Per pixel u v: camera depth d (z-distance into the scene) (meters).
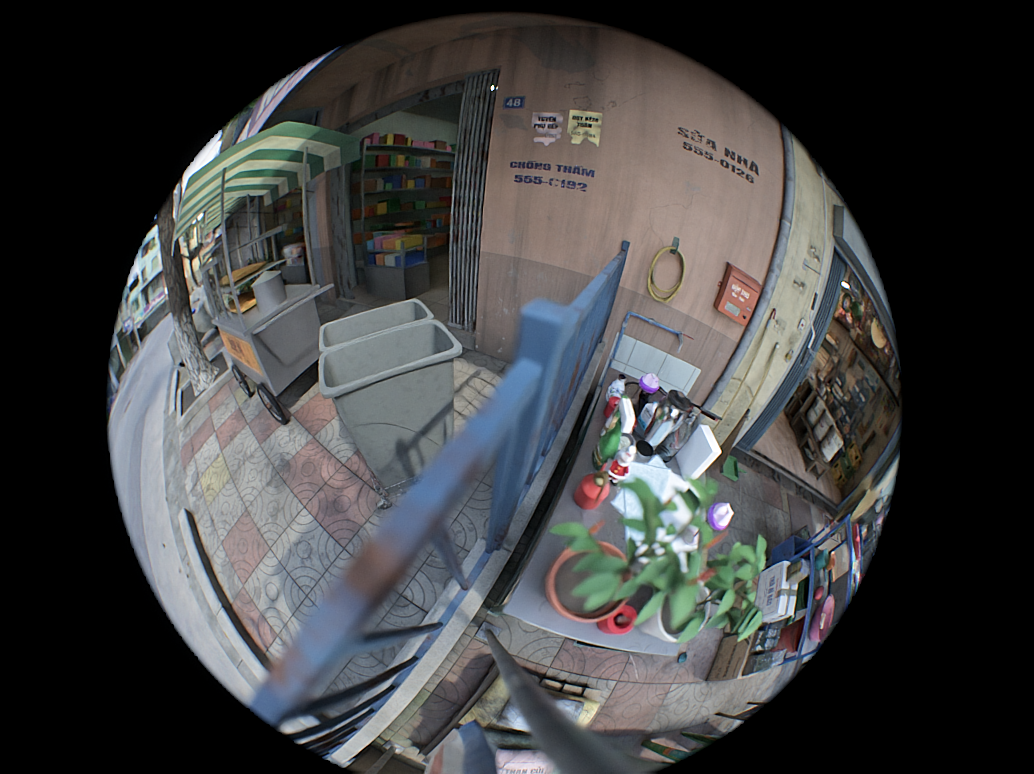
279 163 0.664
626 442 0.742
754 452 1.805
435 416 1.050
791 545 0.719
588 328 0.713
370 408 0.832
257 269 1.074
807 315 0.751
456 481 0.167
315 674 0.055
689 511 0.224
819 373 2.269
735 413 1.524
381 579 0.114
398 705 0.311
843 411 1.463
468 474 0.182
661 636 0.303
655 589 0.247
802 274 0.633
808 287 0.642
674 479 0.725
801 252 0.548
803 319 0.789
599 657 0.772
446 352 0.863
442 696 0.587
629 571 0.294
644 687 0.572
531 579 0.508
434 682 0.645
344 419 0.804
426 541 0.154
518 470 0.407
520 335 0.257
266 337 1.144
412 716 0.452
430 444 1.157
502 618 0.947
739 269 0.955
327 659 0.068
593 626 0.418
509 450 0.308
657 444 0.728
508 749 0.240
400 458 1.100
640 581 0.211
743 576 0.215
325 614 0.087
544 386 0.284
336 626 0.084
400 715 0.439
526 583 0.501
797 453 1.821
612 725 0.402
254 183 0.742
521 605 0.461
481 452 0.190
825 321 0.710
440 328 0.986
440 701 0.562
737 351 1.235
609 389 0.922
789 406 2.339
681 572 0.181
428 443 1.144
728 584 0.222
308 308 1.421
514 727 0.351
